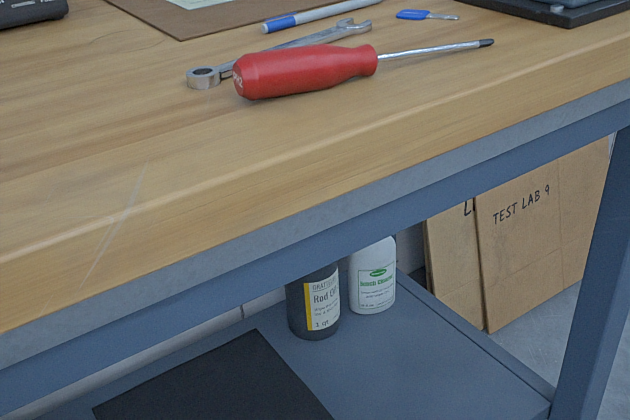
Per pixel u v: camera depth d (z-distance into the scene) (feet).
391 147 1.249
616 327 2.706
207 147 1.151
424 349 3.530
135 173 1.082
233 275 1.321
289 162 1.118
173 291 1.157
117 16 1.975
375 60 1.362
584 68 1.506
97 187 1.048
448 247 4.372
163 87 1.424
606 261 2.522
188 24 1.811
